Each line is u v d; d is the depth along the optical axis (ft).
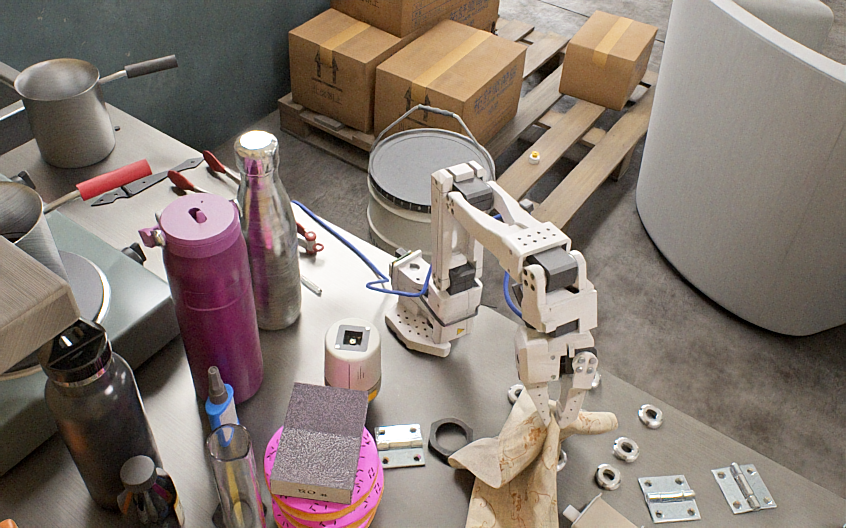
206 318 2.384
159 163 3.752
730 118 5.833
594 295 2.111
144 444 2.295
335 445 2.135
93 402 2.049
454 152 6.455
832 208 5.605
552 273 2.019
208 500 2.463
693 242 6.839
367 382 2.583
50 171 3.666
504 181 7.637
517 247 2.077
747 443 5.984
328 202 7.910
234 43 8.039
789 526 2.490
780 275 6.251
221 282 2.300
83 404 2.042
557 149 8.086
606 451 2.666
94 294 2.724
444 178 2.389
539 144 8.139
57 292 0.867
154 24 7.050
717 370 6.508
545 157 7.970
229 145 8.563
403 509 2.472
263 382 2.815
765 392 6.359
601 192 8.245
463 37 8.040
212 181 3.667
